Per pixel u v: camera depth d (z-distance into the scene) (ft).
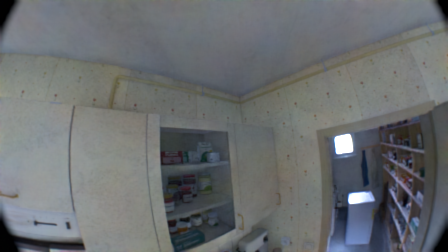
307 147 3.046
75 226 0.780
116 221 1.112
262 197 2.939
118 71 2.376
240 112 4.749
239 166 2.661
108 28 1.432
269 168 3.343
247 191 2.659
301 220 2.814
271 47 2.462
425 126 1.097
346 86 2.407
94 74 2.002
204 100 3.825
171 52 2.373
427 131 1.029
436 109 0.665
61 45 1.229
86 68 1.878
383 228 3.731
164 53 2.362
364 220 4.100
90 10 1.001
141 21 1.537
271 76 3.610
